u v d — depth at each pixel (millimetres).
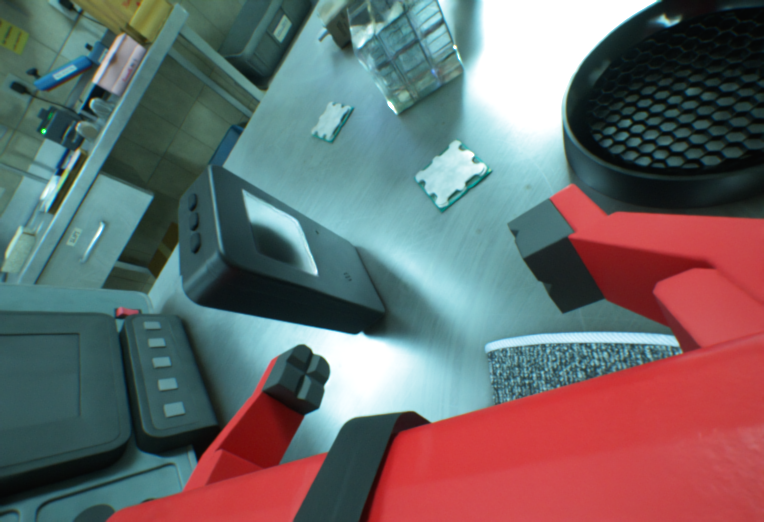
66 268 1168
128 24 1104
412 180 218
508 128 188
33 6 1254
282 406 98
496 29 219
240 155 389
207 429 237
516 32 208
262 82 1558
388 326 191
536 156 173
